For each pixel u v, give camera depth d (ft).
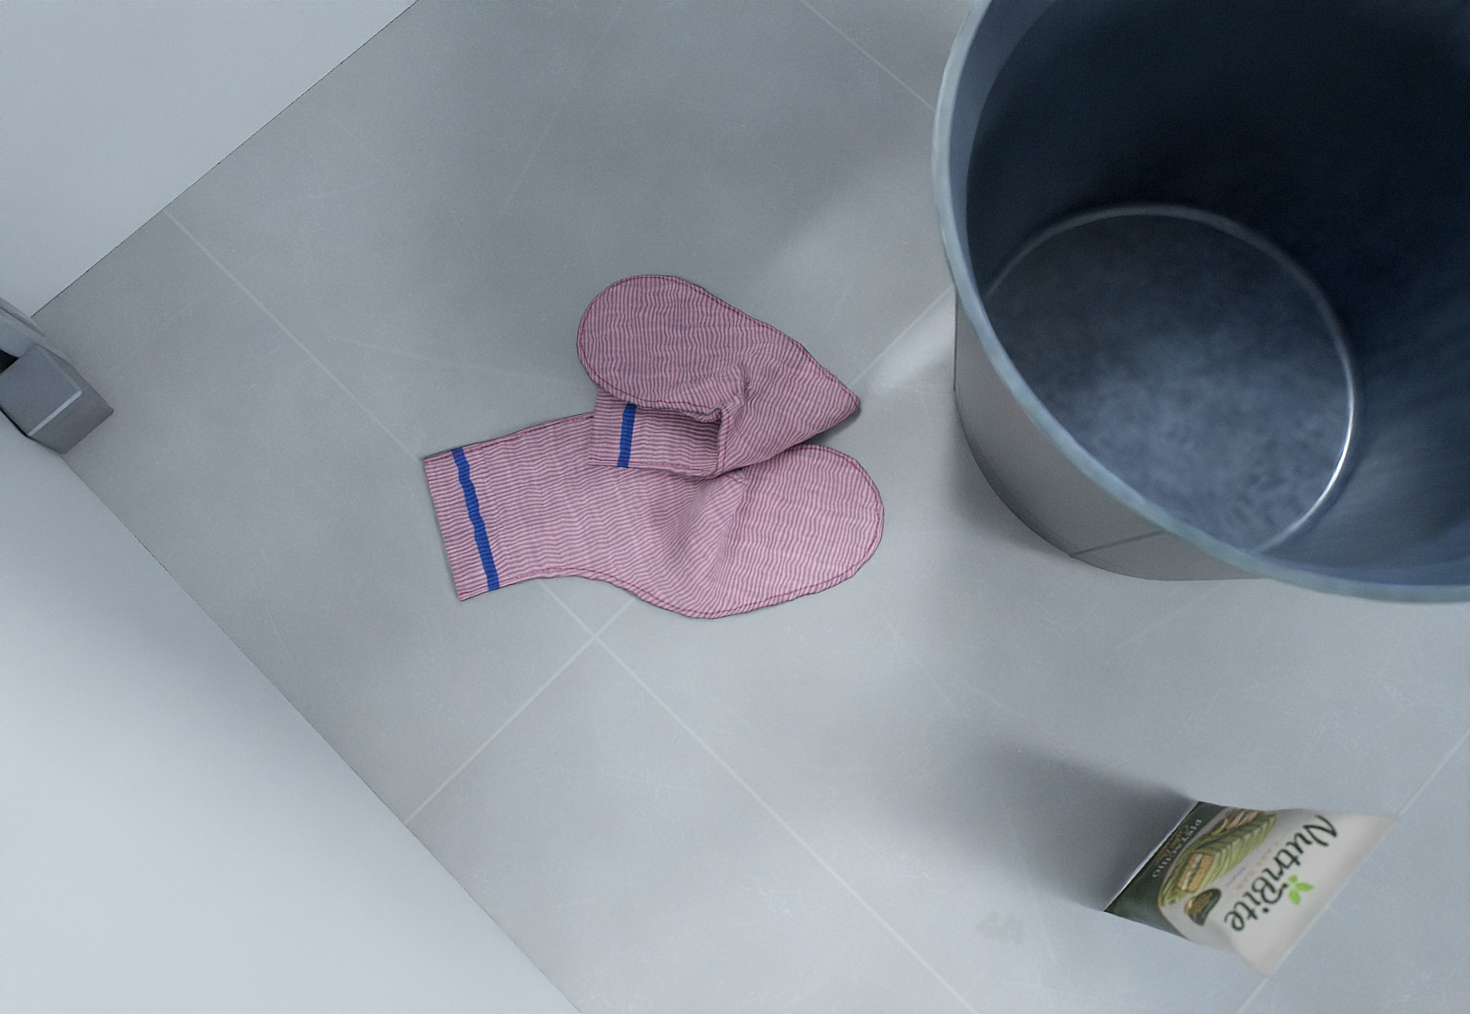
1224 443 2.162
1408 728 2.057
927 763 2.039
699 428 2.166
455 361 2.216
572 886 1.987
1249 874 1.540
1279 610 2.107
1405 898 1.988
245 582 2.111
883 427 2.188
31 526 1.678
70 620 1.490
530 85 2.361
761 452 2.108
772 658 2.082
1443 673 2.081
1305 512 2.130
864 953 1.963
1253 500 2.136
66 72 1.907
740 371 2.115
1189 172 2.186
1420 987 1.953
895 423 2.190
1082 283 2.239
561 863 1.996
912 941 1.967
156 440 2.176
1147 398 2.183
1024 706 2.063
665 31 2.393
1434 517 1.753
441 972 1.541
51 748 1.148
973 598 2.110
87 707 1.305
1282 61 1.918
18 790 1.028
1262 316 2.224
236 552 2.125
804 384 2.155
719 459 2.077
